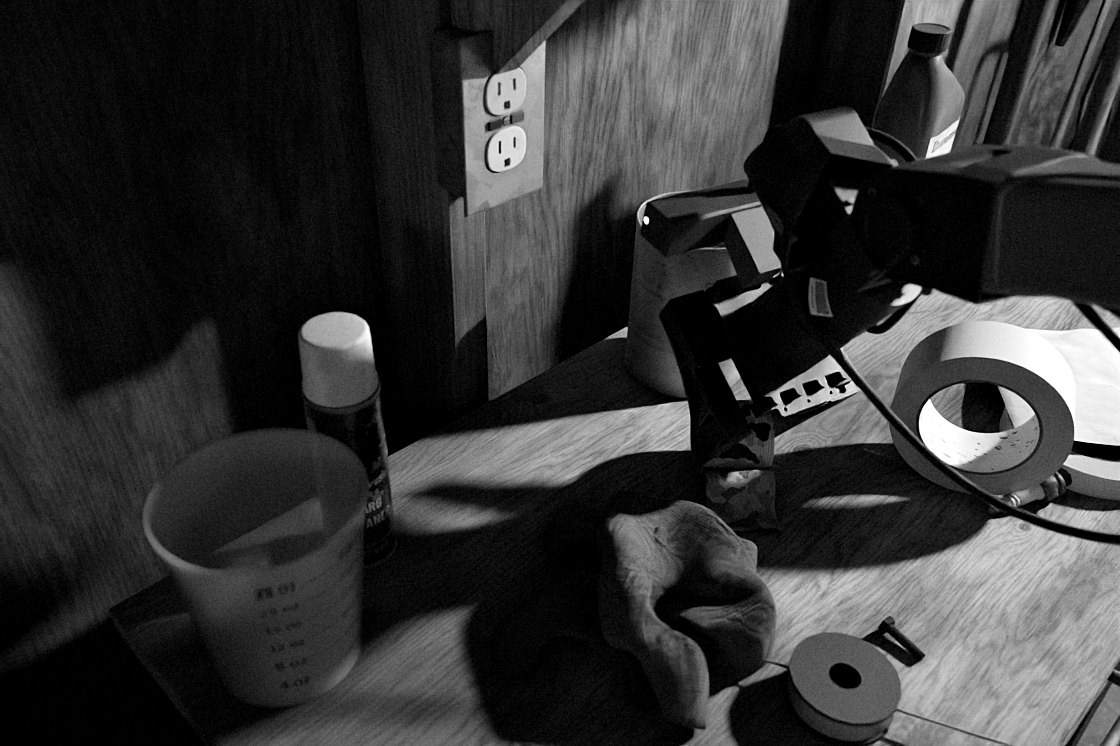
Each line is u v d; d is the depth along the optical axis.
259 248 0.680
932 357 0.676
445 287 0.710
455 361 0.748
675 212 0.608
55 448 0.638
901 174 0.470
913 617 0.615
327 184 0.697
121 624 0.596
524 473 0.717
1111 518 0.694
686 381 0.655
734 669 0.569
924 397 0.683
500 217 0.841
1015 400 0.763
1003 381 0.652
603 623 0.567
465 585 0.627
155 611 0.604
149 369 0.661
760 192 0.574
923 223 0.467
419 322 0.758
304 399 0.563
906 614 0.617
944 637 0.603
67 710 0.742
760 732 0.545
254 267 0.684
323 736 0.536
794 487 0.712
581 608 0.606
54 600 0.690
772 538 0.668
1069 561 0.659
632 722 0.547
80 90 0.552
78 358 0.621
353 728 0.540
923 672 0.581
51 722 0.737
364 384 0.557
